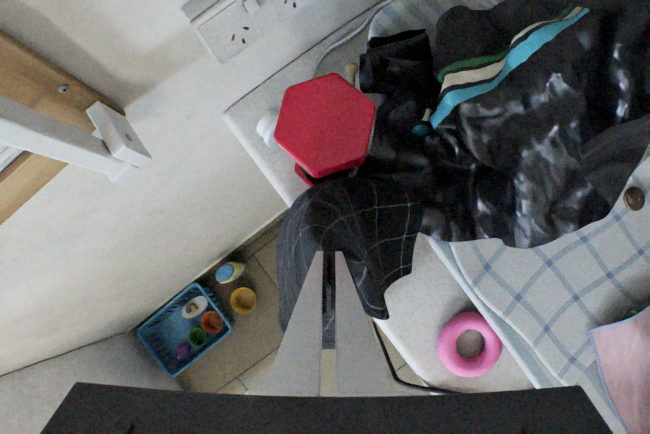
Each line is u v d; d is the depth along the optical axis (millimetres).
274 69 475
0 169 296
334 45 477
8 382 752
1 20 201
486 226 367
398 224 356
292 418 92
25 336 660
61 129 239
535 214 292
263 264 1367
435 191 368
